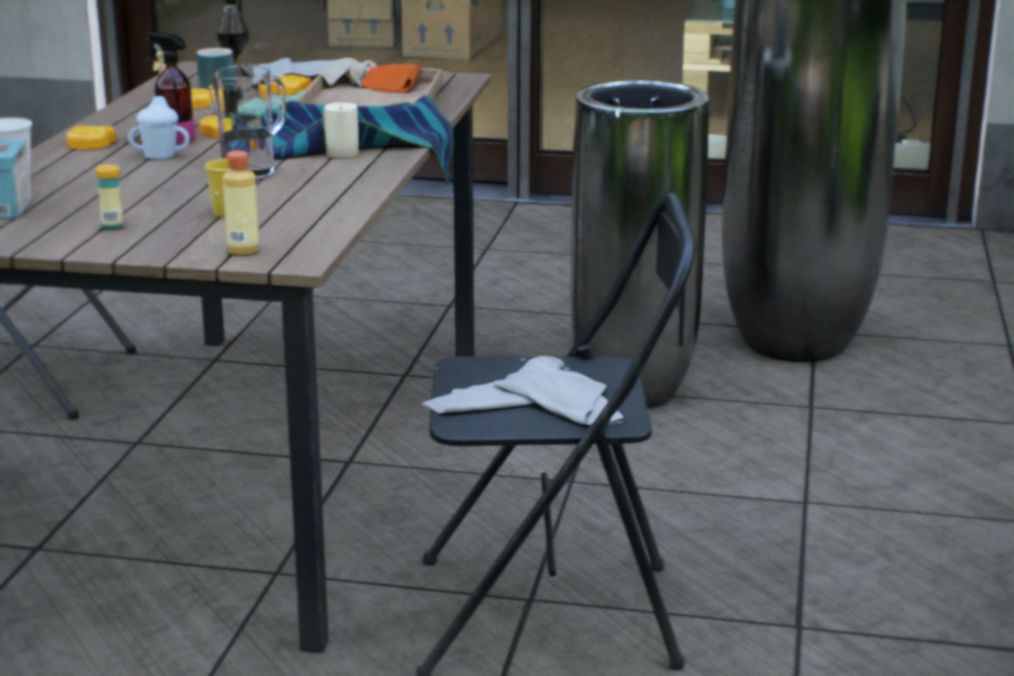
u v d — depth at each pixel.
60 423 3.867
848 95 3.883
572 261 3.871
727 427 3.849
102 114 3.621
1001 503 3.494
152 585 3.173
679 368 3.899
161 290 2.747
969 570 3.227
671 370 3.881
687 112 3.646
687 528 3.388
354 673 2.890
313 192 3.064
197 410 3.940
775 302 4.113
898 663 2.921
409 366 4.198
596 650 2.958
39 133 5.779
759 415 3.913
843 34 3.829
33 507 3.475
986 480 3.595
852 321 4.168
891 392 4.043
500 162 5.676
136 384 4.083
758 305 4.149
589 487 3.559
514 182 5.526
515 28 5.331
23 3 5.610
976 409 3.949
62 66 5.668
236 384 4.086
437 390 2.914
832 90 3.874
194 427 3.849
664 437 3.797
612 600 3.123
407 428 3.844
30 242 2.795
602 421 2.698
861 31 3.836
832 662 2.923
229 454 3.713
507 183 5.718
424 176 5.749
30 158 3.283
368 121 3.504
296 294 2.694
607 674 2.886
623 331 3.810
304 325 2.712
